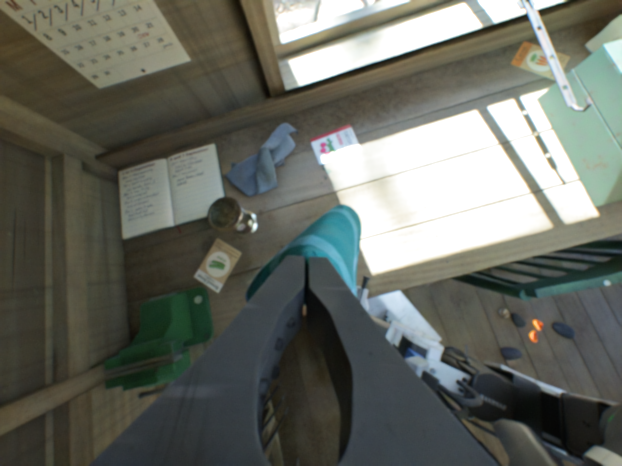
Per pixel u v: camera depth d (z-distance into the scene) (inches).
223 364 2.23
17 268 15.76
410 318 31.91
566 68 21.13
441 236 19.52
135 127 22.55
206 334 19.69
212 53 17.63
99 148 23.50
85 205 21.80
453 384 11.29
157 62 17.18
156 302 18.50
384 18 19.04
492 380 11.18
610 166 16.94
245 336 2.52
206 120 21.93
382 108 22.56
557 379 43.51
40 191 18.41
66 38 14.38
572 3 19.79
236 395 2.00
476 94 21.68
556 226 18.60
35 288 16.41
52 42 14.39
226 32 16.46
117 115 20.72
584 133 17.99
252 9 14.32
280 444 46.87
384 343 2.52
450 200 20.02
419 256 19.41
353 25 18.94
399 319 32.05
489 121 21.00
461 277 26.58
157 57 16.84
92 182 23.19
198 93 20.70
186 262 21.81
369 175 21.35
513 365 44.80
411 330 13.04
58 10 13.06
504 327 46.25
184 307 19.61
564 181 19.21
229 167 23.30
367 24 19.16
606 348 43.56
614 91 15.78
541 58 21.54
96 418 17.90
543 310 46.02
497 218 19.26
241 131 23.97
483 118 21.13
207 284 21.10
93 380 17.20
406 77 22.81
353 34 19.52
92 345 19.05
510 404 11.11
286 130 21.25
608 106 16.26
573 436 9.33
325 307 2.97
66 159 19.82
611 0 20.14
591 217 18.43
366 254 19.96
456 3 18.72
